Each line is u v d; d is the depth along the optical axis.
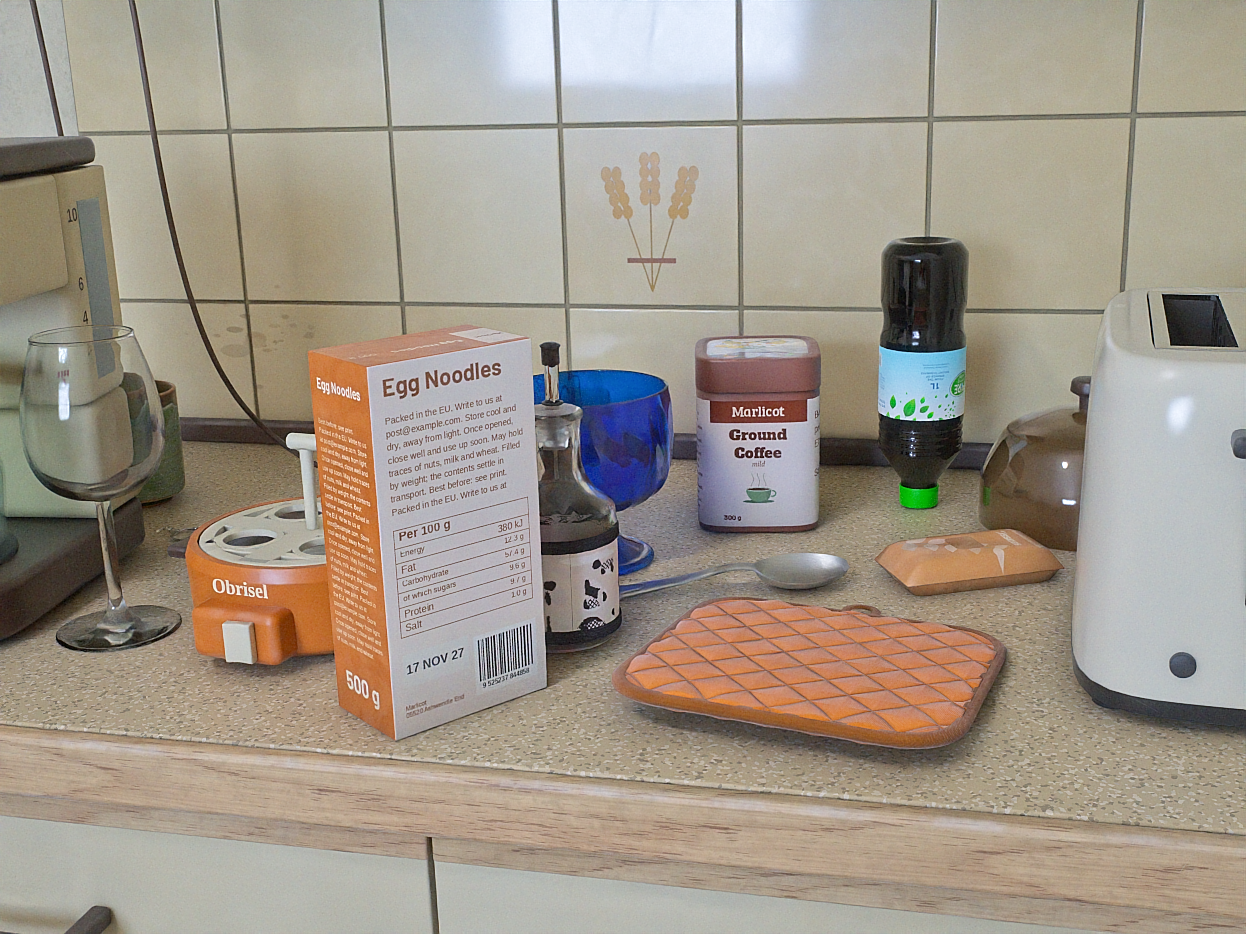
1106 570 0.765
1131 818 0.679
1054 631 0.894
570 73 1.228
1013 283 1.190
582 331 1.286
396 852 0.785
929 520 1.107
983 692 0.783
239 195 1.327
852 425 1.252
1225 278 1.151
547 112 1.241
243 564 0.866
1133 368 0.742
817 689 0.774
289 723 0.801
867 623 0.882
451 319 1.312
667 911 0.756
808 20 1.172
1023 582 0.970
